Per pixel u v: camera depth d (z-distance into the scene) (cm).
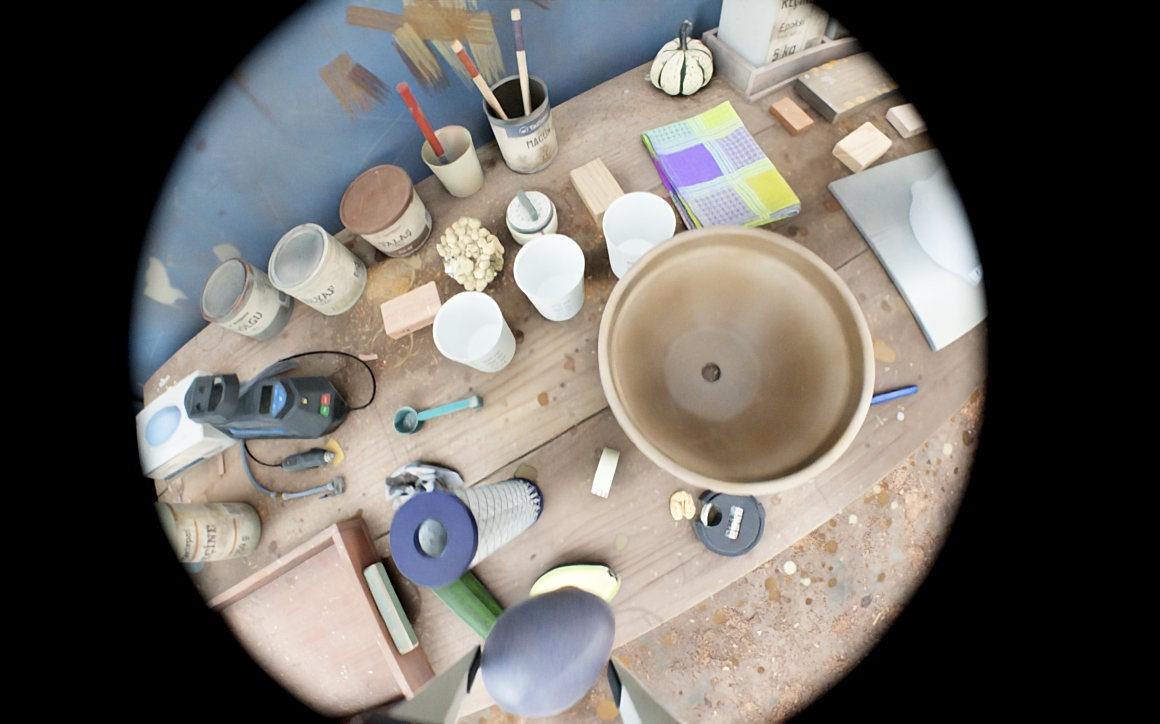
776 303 44.5
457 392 54.1
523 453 50.2
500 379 53.6
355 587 42.7
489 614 41.7
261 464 55.9
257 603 48.7
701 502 45.2
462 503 25.6
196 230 53.8
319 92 48.3
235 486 55.6
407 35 47.8
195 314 66.8
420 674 41.5
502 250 56.9
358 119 55.0
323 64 45.4
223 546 45.5
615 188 56.7
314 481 53.7
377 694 43.0
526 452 50.2
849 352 37.4
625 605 43.2
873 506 111.1
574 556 45.7
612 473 42.5
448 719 12.0
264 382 45.5
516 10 45.6
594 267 56.2
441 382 54.9
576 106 65.9
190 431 51.6
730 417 46.3
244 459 55.4
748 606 109.6
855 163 52.6
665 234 50.2
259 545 52.2
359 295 61.1
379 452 53.4
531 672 16.1
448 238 54.4
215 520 45.4
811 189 54.3
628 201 48.7
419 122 50.1
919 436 42.5
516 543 47.2
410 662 41.5
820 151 55.9
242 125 45.6
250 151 49.5
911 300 46.3
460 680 14.7
